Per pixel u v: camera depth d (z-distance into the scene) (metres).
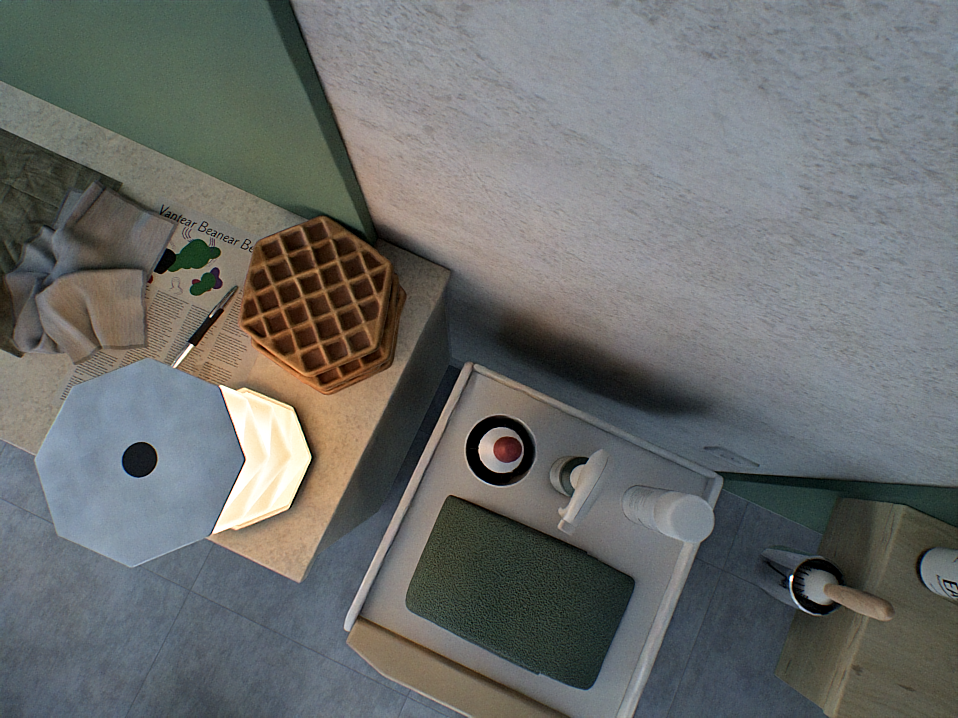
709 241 0.470
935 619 0.868
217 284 0.844
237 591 1.637
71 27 0.570
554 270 0.680
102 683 1.597
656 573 0.845
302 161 0.639
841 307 0.477
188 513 0.535
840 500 1.040
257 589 1.639
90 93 0.744
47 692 1.592
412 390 1.124
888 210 0.348
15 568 1.638
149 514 0.534
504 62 0.375
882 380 0.572
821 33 0.262
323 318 0.771
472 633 0.793
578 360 1.042
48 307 0.796
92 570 1.640
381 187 0.672
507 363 1.379
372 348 0.765
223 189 0.866
